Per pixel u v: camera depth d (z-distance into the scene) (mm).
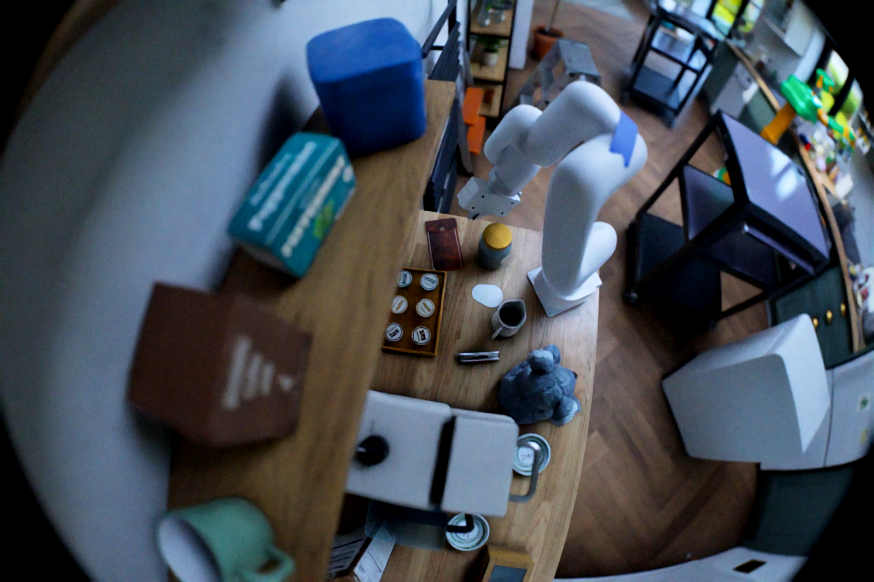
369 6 492
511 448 387
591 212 371
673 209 1956
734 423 967
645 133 2263
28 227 82
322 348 294
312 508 235
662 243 1631
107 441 164
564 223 404
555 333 743
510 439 392
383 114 336
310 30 361
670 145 2220
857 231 822
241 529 183
